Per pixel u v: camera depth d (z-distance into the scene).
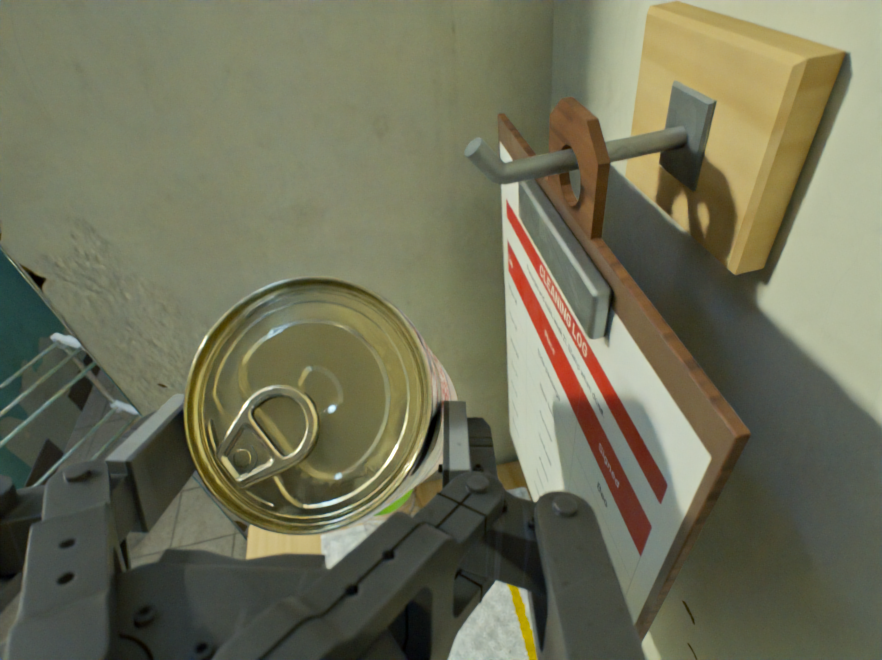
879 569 0.154
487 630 0.466
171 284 0.368
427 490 0.584
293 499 0.137
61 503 0.104
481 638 0.461
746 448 0.208
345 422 0.141
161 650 0.075
